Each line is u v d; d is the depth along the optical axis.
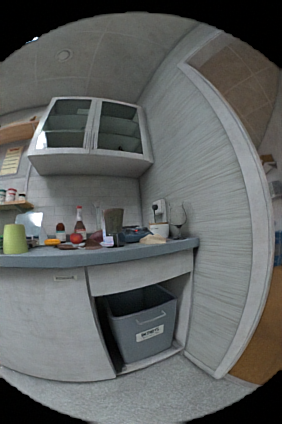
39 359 0.188
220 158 0.399
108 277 0.391
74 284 0.344
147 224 1.027
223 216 0.419
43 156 0.582
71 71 0.495
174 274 0.496
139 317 0.467
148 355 0.458
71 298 0.331
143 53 0.415
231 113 0.282
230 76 0.442
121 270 0.412
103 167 0.883
